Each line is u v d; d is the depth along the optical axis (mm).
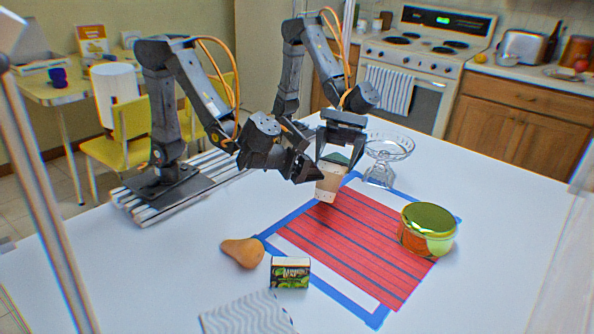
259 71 3439
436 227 926
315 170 915
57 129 2800
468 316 802
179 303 788
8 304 1752
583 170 1226
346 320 777
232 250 882
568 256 692
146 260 885
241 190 1150
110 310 764
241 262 857
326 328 758
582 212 818
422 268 912
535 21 2645
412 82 2622
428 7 2978
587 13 2456
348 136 1011
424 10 3004
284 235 984
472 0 2837
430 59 2551
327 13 3181
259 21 3214
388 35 3007
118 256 891
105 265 865
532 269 933
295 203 1110
